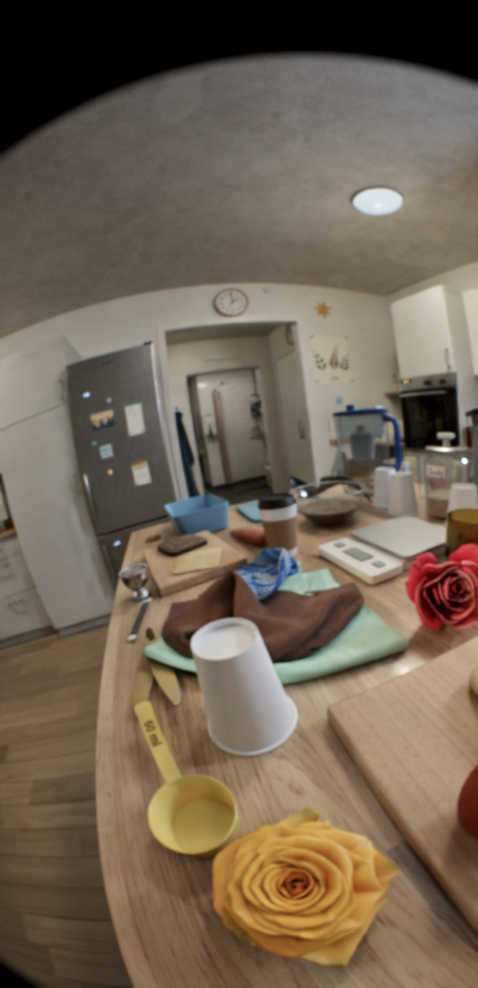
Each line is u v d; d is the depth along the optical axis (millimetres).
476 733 189
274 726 225
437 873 105
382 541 523
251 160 596
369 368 2916
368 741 204
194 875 123
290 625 328
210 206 934
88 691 1452
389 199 913
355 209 1096
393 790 163
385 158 580
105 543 1866
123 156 324
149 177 540
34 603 1852
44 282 1019
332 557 522
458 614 315
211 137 378
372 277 2178
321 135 439
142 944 64
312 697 274
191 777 175
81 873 517
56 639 1946
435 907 91
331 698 270
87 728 1202
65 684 1492
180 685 299
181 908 98
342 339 2693
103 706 268
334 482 883
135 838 143
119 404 1627
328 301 2488
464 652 271
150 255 1287
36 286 1007
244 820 166
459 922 76
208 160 538
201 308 2088
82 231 739
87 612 1980
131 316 1867
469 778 127
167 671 309
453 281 1895
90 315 1697
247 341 3893
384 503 784
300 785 192
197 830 155
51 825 666
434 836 126
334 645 330
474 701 216
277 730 228
